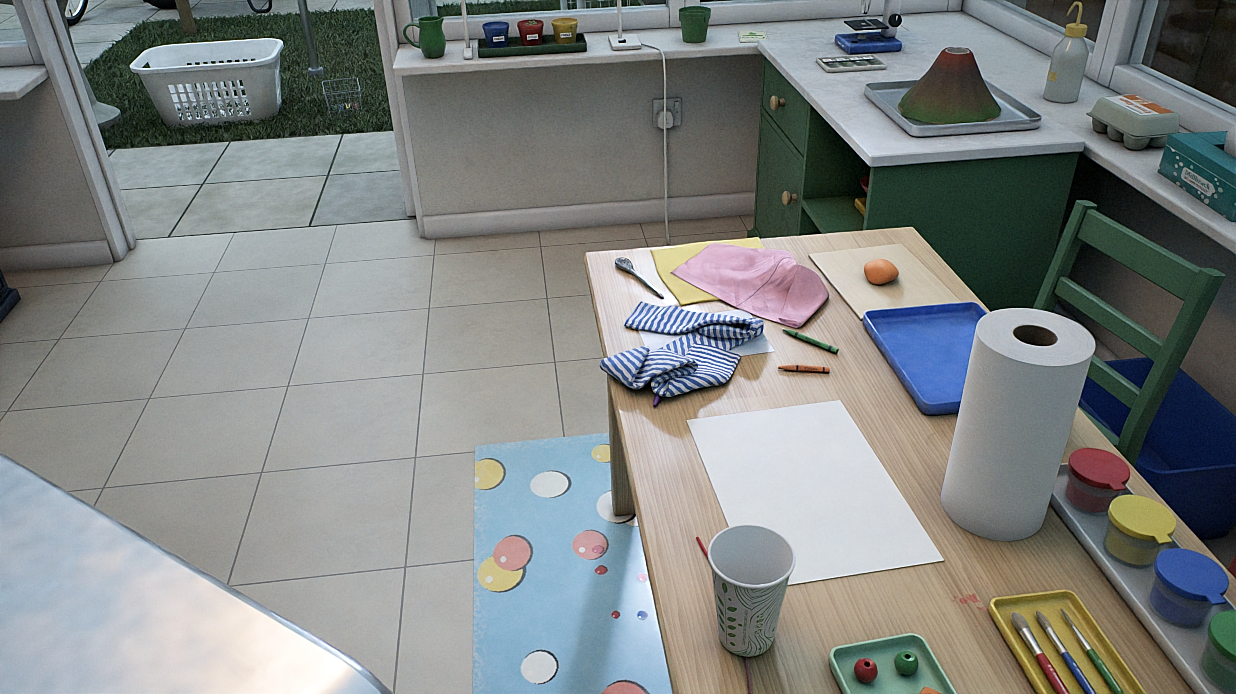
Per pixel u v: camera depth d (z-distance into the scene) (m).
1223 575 0.891
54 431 2.162
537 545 1.807
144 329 2.543
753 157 2.973
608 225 3.022
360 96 4.012
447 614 1.670
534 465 2.011
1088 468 1.027
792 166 2.389
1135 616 0.922
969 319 1.397
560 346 2.414
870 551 1.004
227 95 4.291
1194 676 0.841
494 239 2.957
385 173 3.446
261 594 1.721
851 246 1.617
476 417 2.164
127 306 2.653
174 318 2.589
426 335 2.477
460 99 2.759
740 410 1.226
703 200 3.017
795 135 2.340
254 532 1.861
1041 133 1.890
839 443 1.160
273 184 3.385
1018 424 0.931
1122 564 0.976
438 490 1.952
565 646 1.601
